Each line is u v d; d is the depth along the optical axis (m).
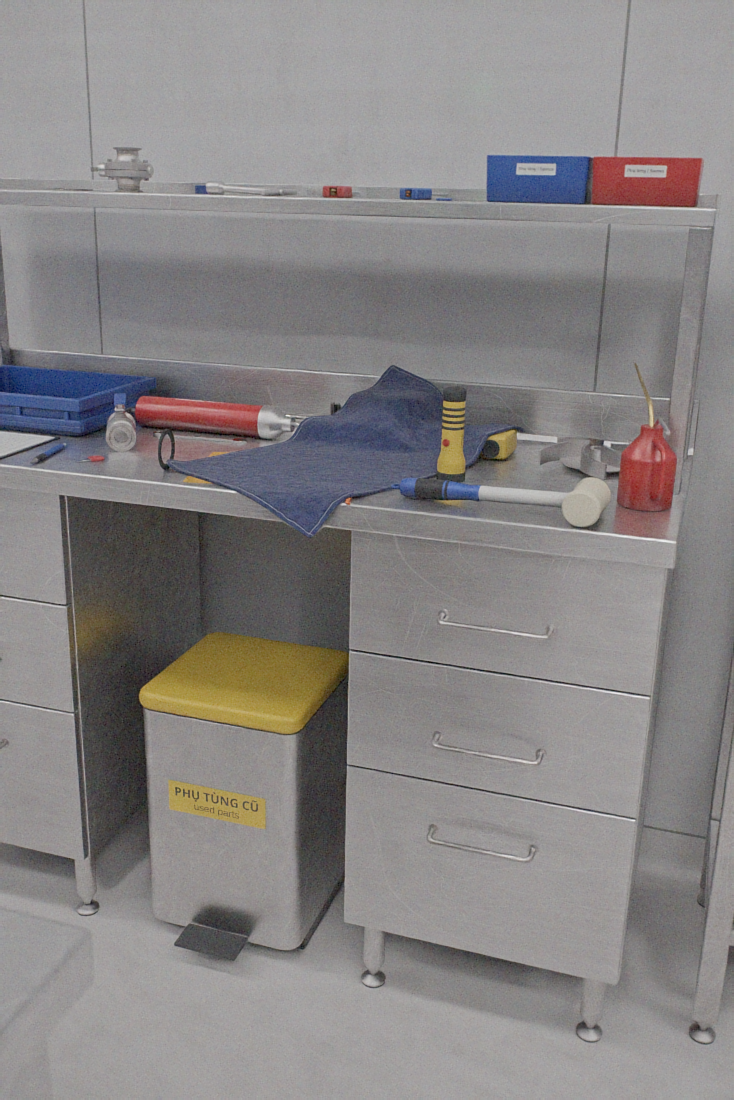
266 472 1.711
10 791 1.982
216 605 2.400
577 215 1.583
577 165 1.646
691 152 1.836
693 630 2.076
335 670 1.975
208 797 1.892
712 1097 1.688
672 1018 1.848
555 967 1.722
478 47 1.893
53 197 1.840
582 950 1.698
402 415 1.912
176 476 1.695
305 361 2.165
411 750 1.690
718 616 2.053
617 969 1.688
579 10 1.826
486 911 1.733
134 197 1.794
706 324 1.908
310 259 2.101
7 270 2.319
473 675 1.618
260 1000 1.867
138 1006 1.846
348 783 1.744
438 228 2.006
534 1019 1.839
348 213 1.689
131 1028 1.798
